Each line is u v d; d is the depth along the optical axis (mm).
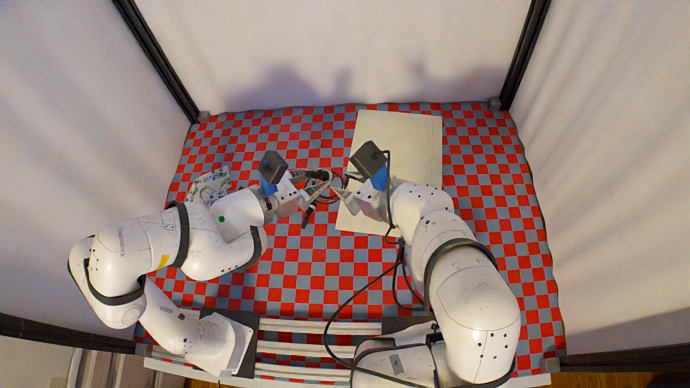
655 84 397
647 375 1187
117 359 998
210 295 863
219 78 1067
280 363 750
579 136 650
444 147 1026
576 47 625
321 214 956
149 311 535
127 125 848
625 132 493
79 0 610
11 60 455
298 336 783
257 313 790
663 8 347
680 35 325
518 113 1007
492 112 1079
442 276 301
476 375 251
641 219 447
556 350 667
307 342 773
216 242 454
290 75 1060
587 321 597
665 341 361
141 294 387
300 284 855
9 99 465
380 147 1054
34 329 469
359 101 1158
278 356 760
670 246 377
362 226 921
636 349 394
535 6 710
